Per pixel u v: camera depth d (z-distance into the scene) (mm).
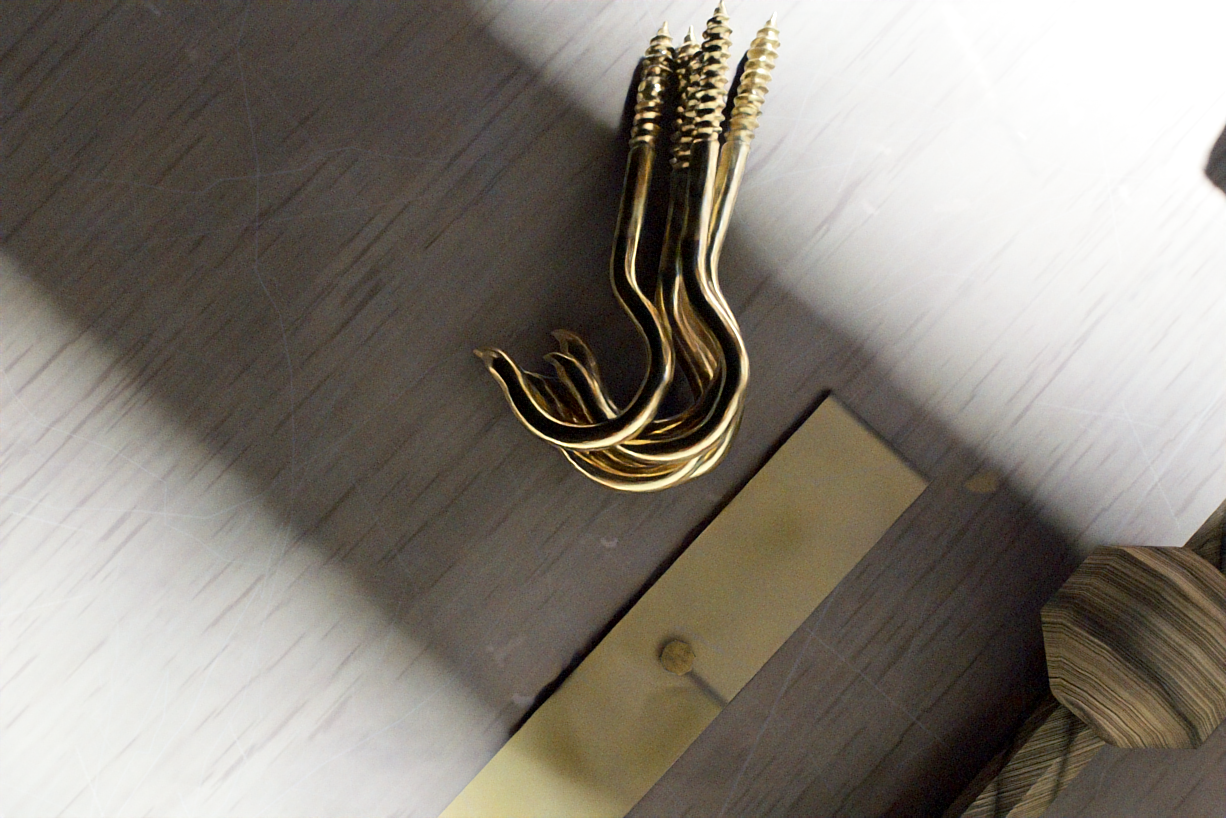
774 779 426
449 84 453
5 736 433
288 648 434
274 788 429
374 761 430
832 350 440
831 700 428
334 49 455
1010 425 436
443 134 451
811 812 425
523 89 452
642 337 427
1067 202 444
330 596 436
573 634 433
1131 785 424
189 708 433
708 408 425
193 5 458
